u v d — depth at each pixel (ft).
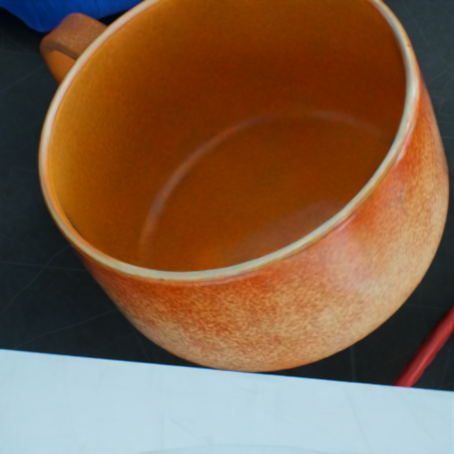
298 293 1.015
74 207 1.148
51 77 1.349
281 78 1.277
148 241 1.260
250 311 1.023
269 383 0.447
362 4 1.110
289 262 0.984
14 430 0.385
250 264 0.980
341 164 1.241
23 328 1.268
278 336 1.058
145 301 1.045
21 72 1.350
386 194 1.004
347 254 1.008
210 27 1.220
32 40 1.361
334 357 1.263
